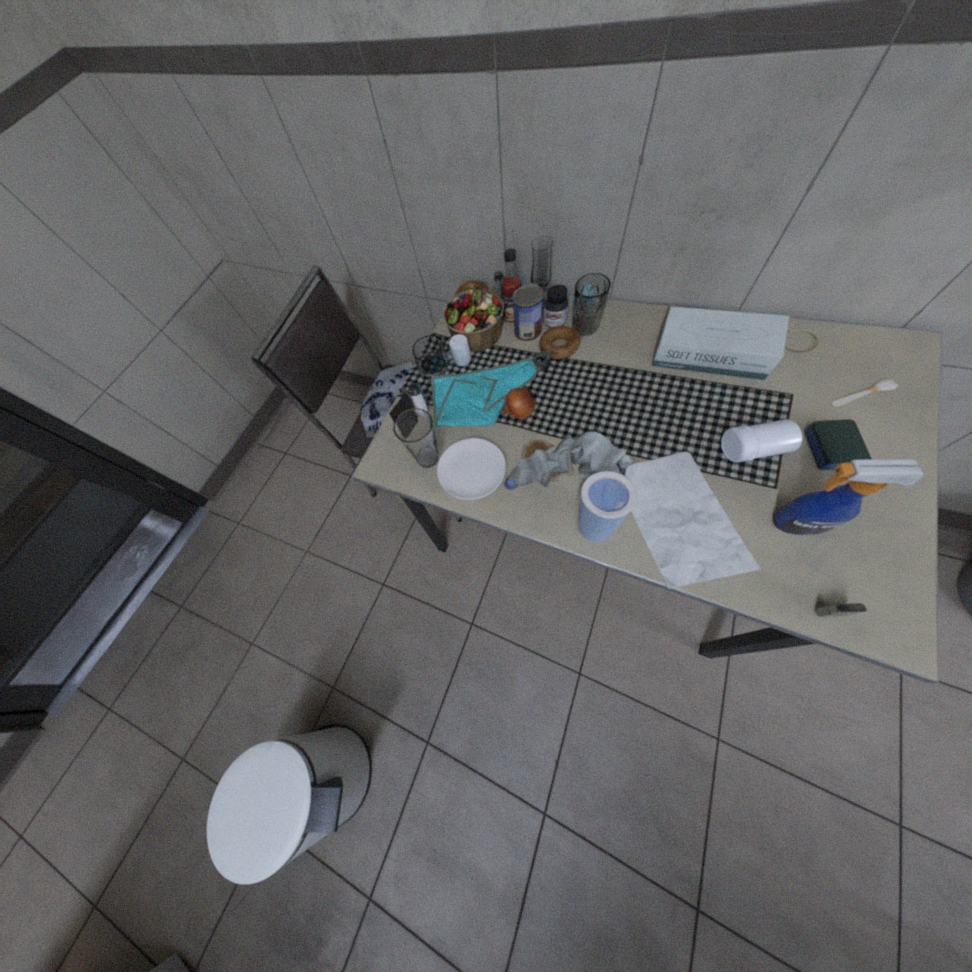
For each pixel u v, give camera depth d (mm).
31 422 1401
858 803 1163
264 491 1978
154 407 1641
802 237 863
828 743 1224
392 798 1346
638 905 1150
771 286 960
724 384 941
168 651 1708
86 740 1615
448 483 949
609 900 1163
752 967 1074
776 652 1333
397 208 1166
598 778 1273
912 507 769
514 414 962
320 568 1744
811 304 963
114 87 1236
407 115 958
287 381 1184
